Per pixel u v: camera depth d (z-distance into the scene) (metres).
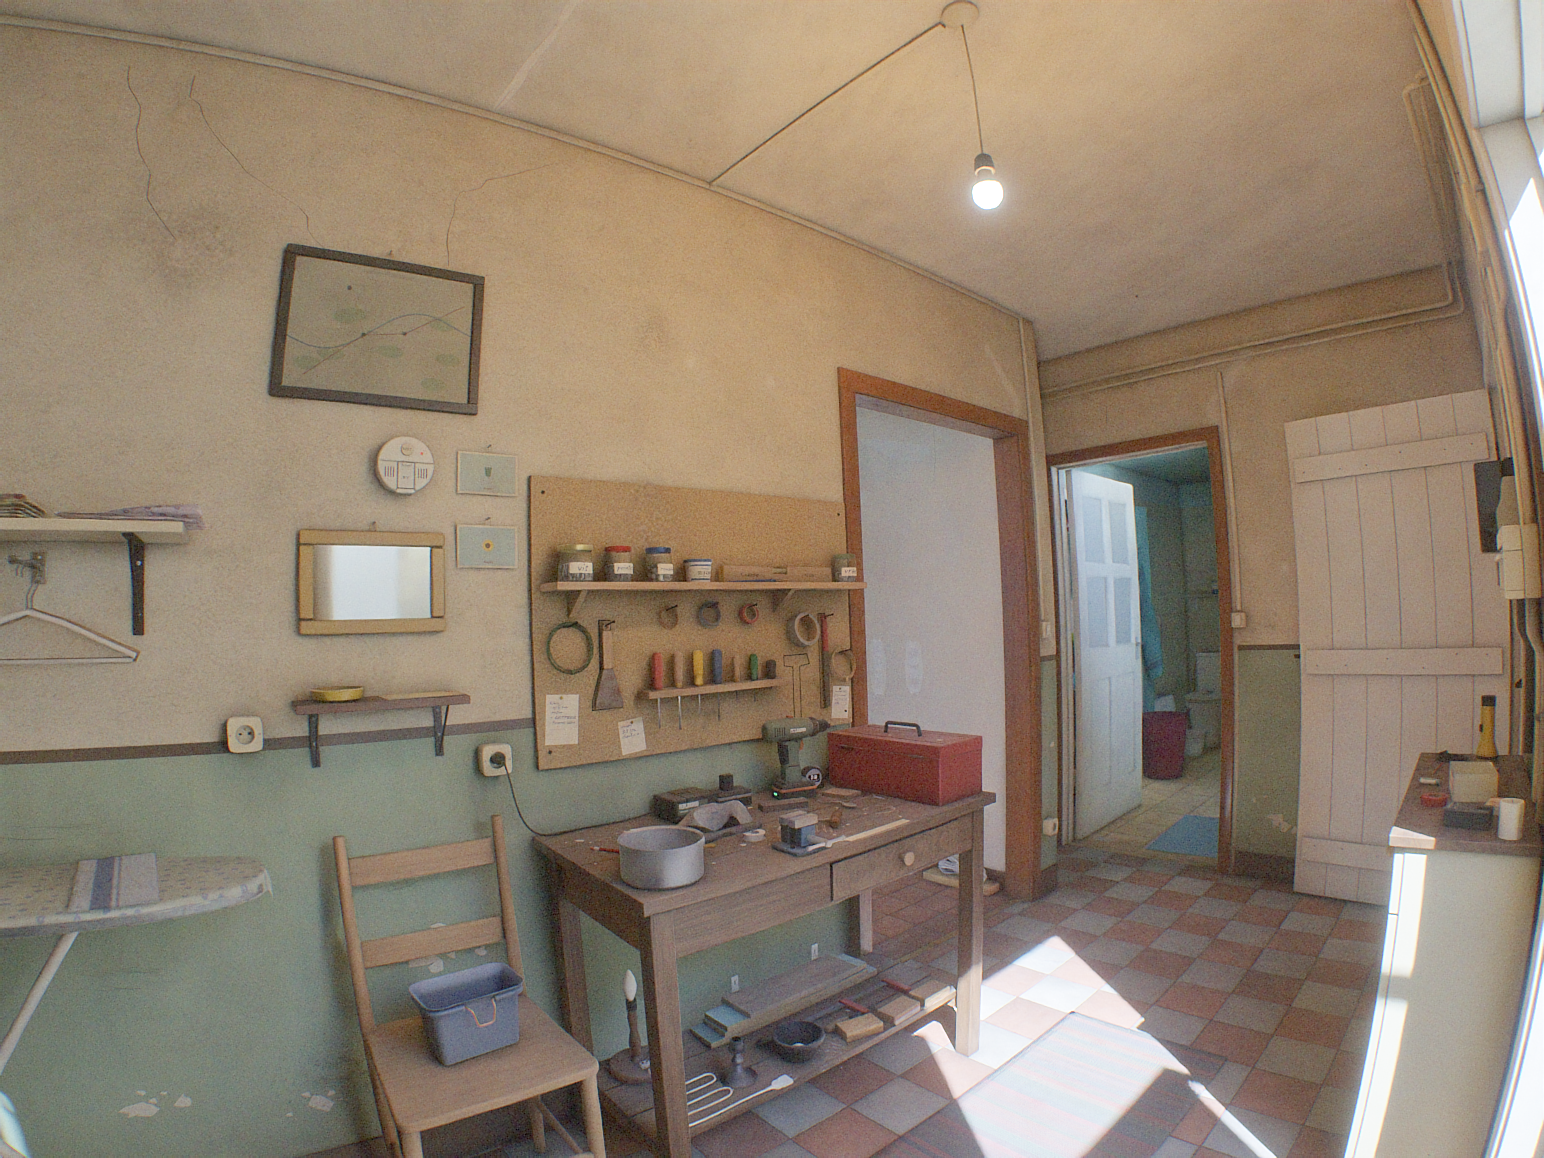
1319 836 2.626
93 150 1.077
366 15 1.254
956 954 2.593
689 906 1.358
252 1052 1.209
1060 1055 1.841
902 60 1.571
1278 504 2.936
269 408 1.352
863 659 2.409
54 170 1.028
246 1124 1.168
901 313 2.671
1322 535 2.665
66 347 1.077
